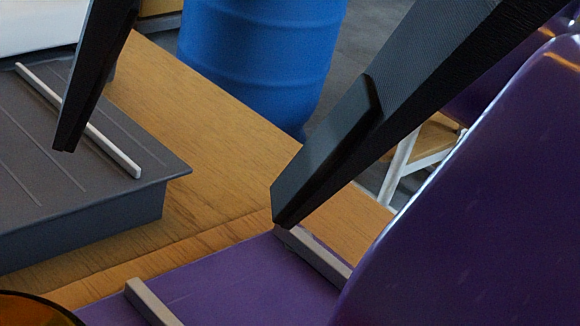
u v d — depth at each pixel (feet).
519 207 0.410
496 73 0.532
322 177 0.412
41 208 1.283
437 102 0.347
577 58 0.416
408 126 0.363
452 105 0.583
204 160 1.689
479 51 0.317
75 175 1.371
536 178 0.408
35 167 1.380
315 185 0.418
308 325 1.142
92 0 0.335
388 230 0.456
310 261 1.252
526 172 0.412
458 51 0.319
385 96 0.368
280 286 1.207
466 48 0.317
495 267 0.409
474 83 0.549
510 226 0.410
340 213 1.465
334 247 1.377
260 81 6.152
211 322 1.128
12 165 1.378
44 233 1.318
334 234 1.409
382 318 0.454
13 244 1.288
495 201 0.419
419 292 0.434
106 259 1.388
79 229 1.369
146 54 2.105
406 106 0.352
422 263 0.435
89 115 0.388
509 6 0.295
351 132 0.382
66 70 1.703
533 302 0.392
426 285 0.432
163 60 2.084
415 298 0.436
